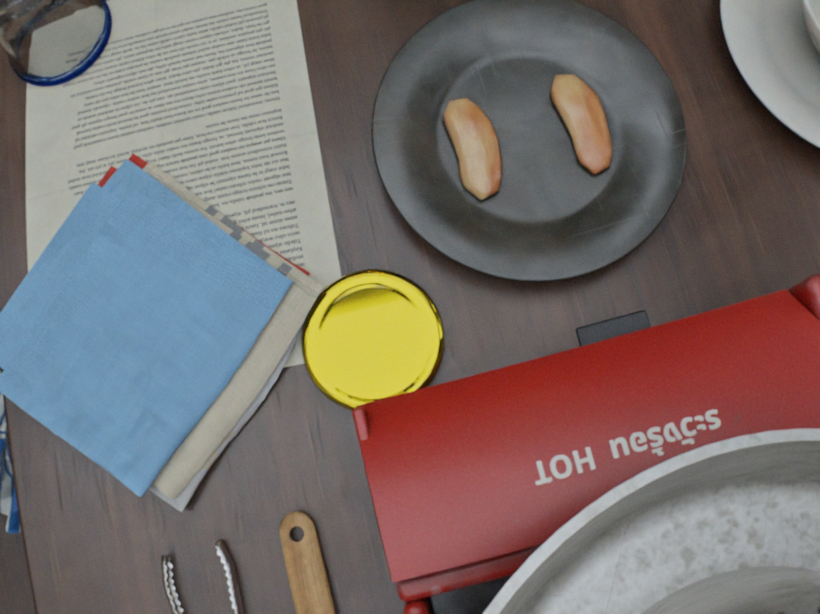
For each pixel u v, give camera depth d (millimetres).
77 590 405
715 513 301
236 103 479
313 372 422
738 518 300
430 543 316
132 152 473
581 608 294
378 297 432
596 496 318
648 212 432
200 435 410
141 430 405
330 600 393
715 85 471
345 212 457
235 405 416
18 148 478
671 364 332
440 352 423
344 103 476
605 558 298
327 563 406
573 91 457
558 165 454
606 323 375
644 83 456
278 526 411
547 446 325
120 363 420
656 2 488
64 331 427
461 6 468
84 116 482
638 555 298
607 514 270
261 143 470
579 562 296
